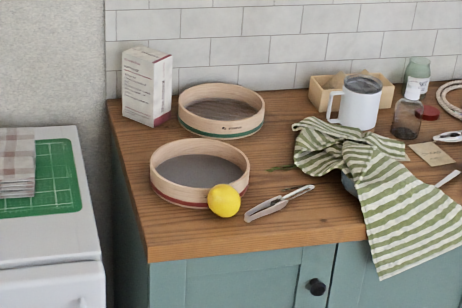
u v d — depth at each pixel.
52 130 1.840
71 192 1.618
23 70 1.800
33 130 1.729
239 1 1.836
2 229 1.501
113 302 2.235
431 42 2.029
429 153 1.752
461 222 1.546
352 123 1.789
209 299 1.569
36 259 1.435
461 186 1.646
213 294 1.564
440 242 1.557
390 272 1.563
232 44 1.890
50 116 1.878
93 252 1.460
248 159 1.685
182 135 1.757
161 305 1.535
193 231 1.450
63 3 1.741
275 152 1.718
